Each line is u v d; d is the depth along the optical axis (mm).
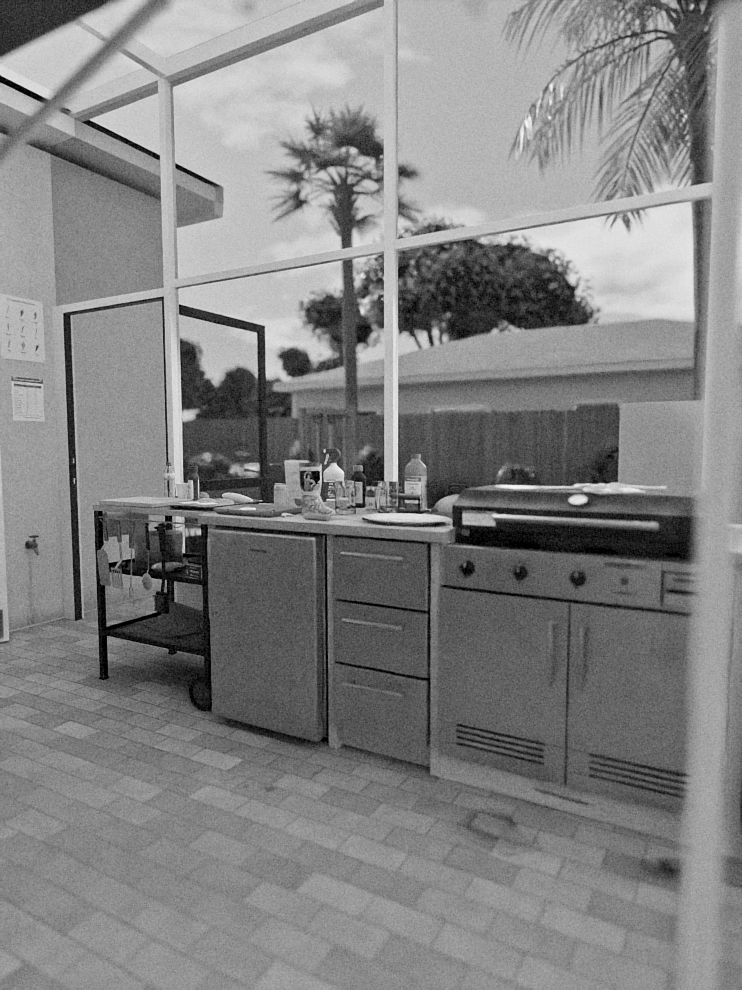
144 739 2627
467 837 1964
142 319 4984
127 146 4499
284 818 2067
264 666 2605
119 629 3353
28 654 3708
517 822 2042
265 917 1633
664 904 1675
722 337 629
